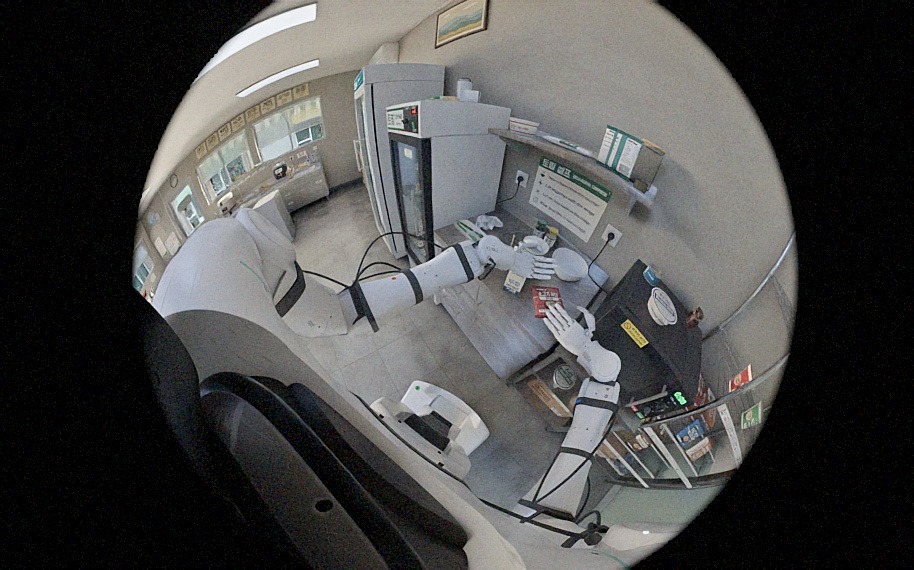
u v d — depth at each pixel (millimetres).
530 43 435
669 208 431
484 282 831
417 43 909
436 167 837
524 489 734
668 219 453
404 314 1677
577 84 461
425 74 881
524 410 1183
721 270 260
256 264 78
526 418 1139
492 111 747
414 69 808
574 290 835
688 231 381
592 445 207
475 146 866
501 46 548
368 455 57
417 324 1624
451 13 463
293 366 65
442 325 1639
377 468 50
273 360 52
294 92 1331
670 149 311
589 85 423
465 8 383
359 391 1171
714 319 307
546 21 266
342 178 3405
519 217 1197
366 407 124
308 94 1574
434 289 432
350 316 316
